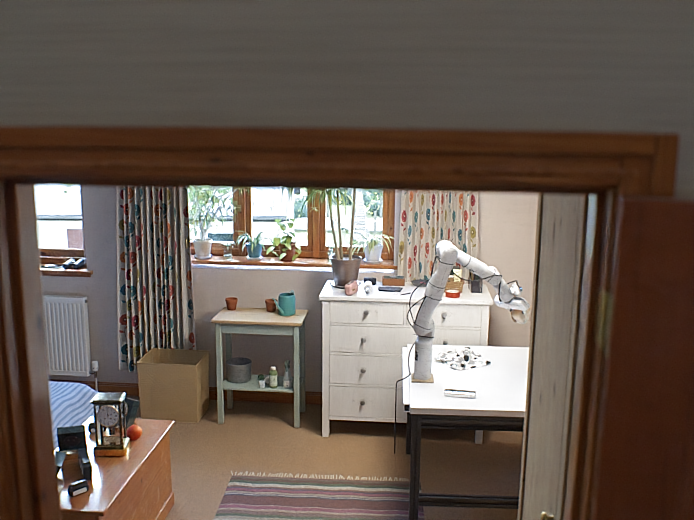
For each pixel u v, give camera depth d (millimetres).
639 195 950
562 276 1965
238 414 5219
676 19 917
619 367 946
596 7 924
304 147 971
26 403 1143
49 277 5435
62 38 992
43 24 990
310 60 968
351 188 1033
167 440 3887
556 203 2072
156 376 5018
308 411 5288
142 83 994
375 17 950
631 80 936
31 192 1147
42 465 1178
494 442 4804
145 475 3561
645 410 947
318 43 963
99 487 3192
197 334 5413
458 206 5020
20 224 1096
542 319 2241
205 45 977
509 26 938
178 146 985
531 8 931
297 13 958
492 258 5114
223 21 969
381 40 955
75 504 3046
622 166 946
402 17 947
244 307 5342
